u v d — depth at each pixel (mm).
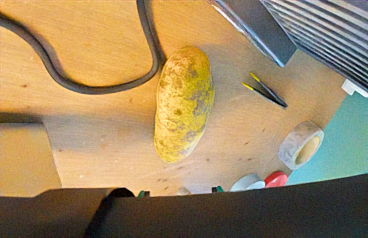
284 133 385
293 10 165
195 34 218
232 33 236
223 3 177
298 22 173
